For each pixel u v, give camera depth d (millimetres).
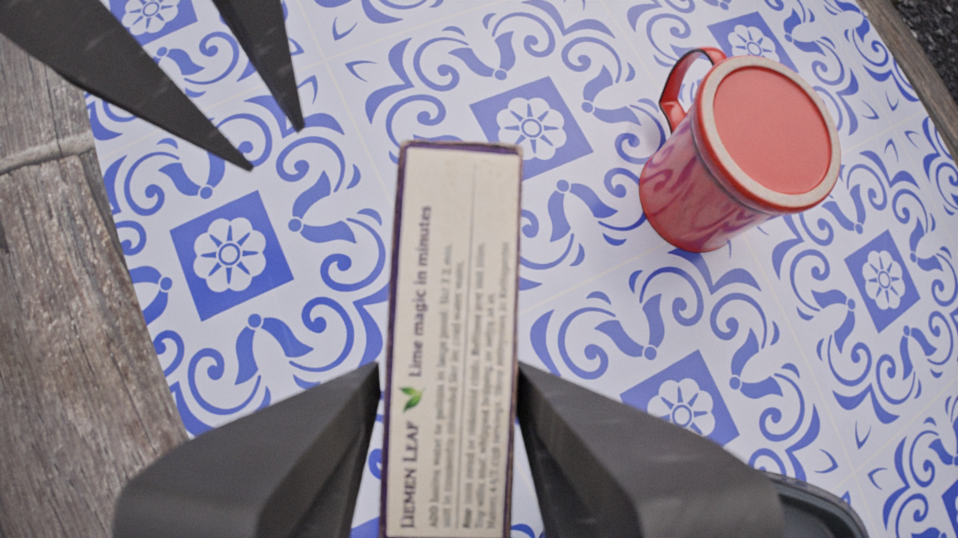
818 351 394
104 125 370
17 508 305
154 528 65
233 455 82
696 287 393
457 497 122
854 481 375
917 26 1739
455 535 121
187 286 353
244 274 359
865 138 445
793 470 372
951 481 385
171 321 347
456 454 123
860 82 460
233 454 82
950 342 413
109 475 321
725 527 69
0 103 365
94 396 330
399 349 123
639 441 90
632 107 419
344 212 376
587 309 380
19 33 94
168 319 347
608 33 433
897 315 410
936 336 412
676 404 373
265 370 348
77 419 325
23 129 363
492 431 124
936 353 408
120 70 109
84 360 335
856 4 486
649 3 445
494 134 401
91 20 102
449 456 122
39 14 95
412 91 401
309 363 352
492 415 124
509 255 128
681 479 76
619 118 416
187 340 346
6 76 370
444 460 122
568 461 99
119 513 65
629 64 428
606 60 426
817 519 213
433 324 125
